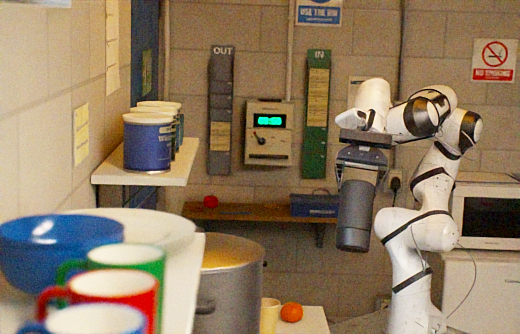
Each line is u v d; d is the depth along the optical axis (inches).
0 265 40.57
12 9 47.64
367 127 83.74
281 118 147.03
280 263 157.27
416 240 98.69
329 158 154.27
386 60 151.64
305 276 157.85
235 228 155.88
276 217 145.20
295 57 151.01
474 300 134.42
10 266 39.75
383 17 150.36
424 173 101.67
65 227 44.48
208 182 154.27
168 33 138.82
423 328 100.39
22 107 50.25
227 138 151.07
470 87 152.95
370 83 87.34
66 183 63.85
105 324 29.94
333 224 156.36
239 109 152.22
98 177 73.88
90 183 74.37
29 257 39.17
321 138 152.46
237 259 61.32
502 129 154.43
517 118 154.18
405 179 153.59
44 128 56.04
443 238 97.03
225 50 150.18
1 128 45.98
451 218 98.95
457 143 101.16
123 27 92.62
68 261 36.49
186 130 152.54
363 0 149.75
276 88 151.81
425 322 100.34
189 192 154.46
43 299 32.84
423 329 100.40
